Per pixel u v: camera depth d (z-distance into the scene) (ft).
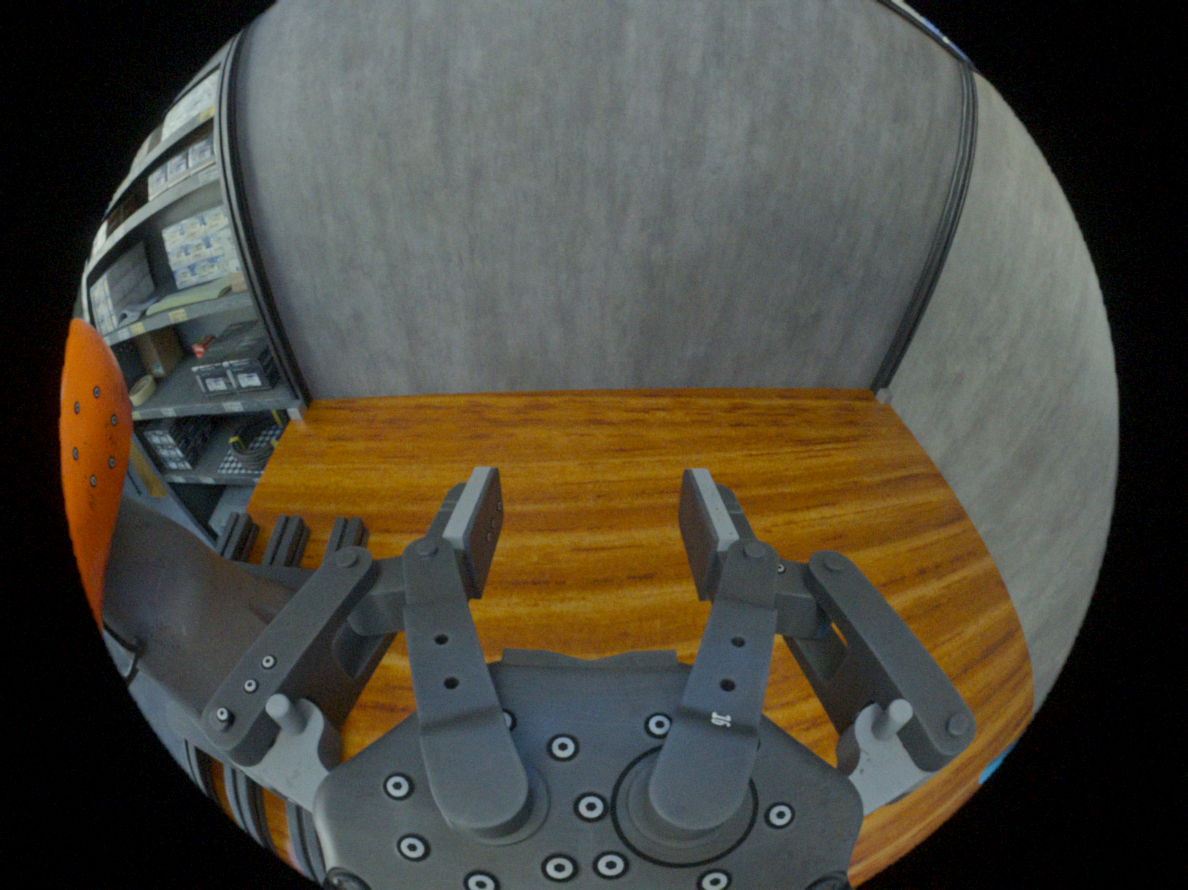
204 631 0.739
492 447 2.243
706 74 1.442
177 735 2.179
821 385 2.806
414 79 1.344
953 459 2.118
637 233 1.987
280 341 2.047
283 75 1.134
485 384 2.546
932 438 2.312
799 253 2.099
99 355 0.388
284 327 2.079
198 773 0.623
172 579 0.699
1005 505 1.660
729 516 0.341
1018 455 1.577
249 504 1.818
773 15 1.190
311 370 2.310
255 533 1.671
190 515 3.660
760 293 2.269
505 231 1.917
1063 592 1.042
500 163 1.683
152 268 2.511
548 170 1.731
